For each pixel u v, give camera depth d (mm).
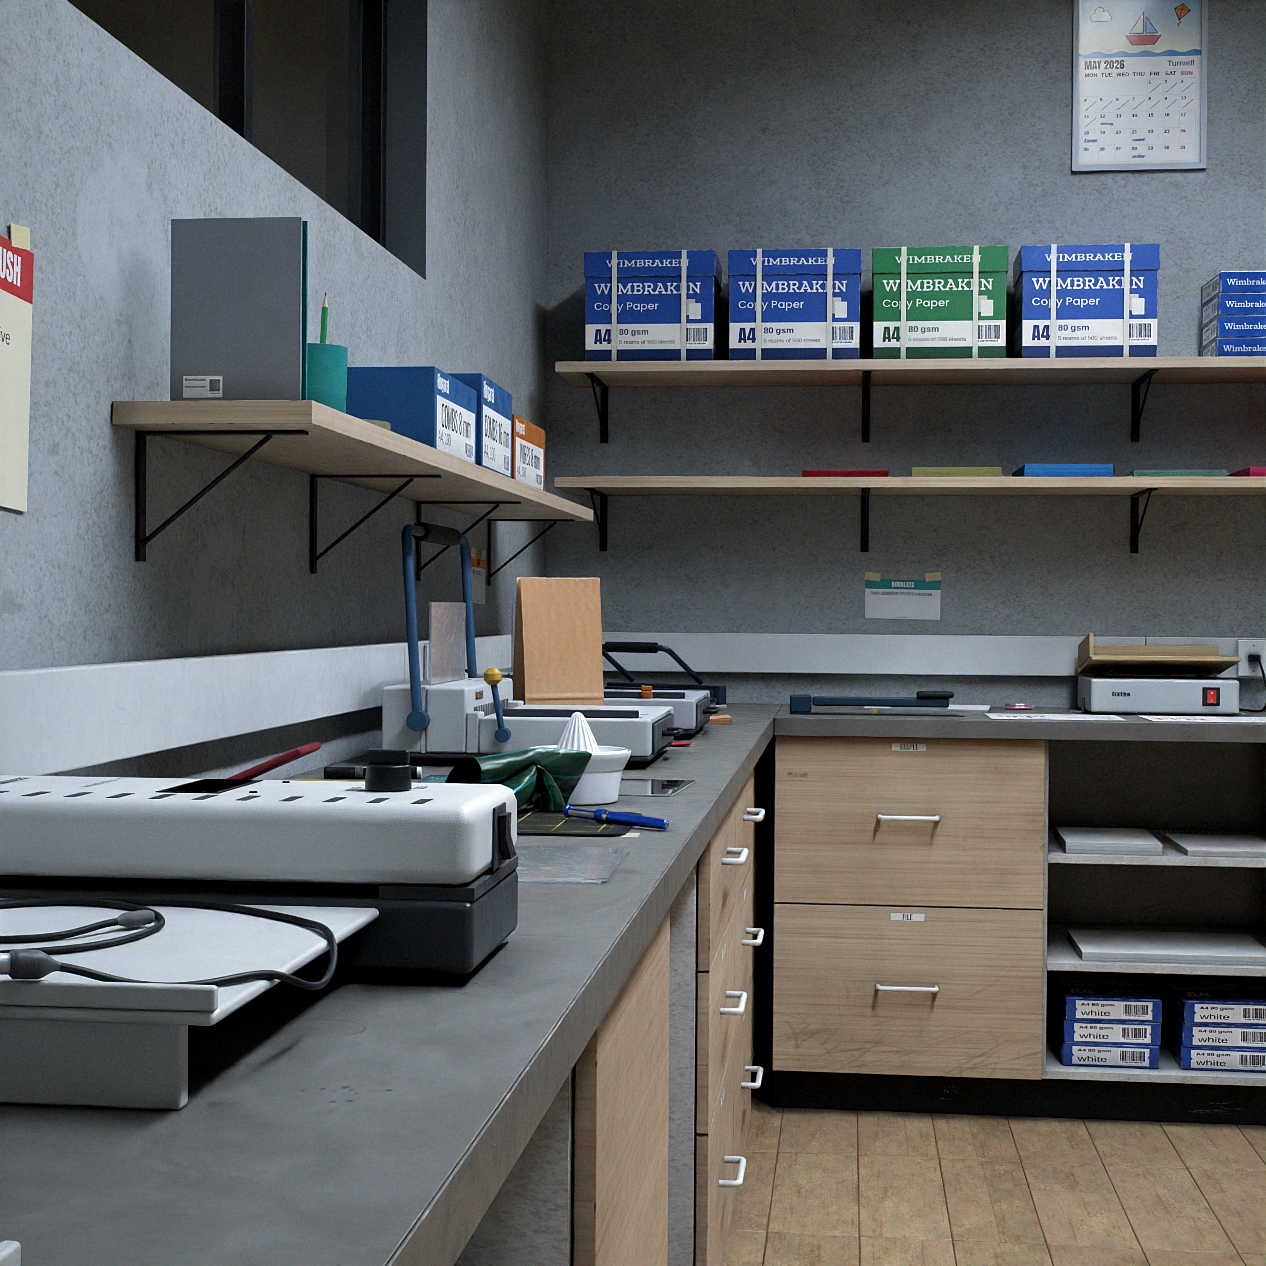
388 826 1196
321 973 1236
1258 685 4687
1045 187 4736
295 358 2066
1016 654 4718
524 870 1703
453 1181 800
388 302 3215
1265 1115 4181
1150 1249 3367
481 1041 1046
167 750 2187
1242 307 4422
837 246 4797
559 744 2335
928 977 4194
